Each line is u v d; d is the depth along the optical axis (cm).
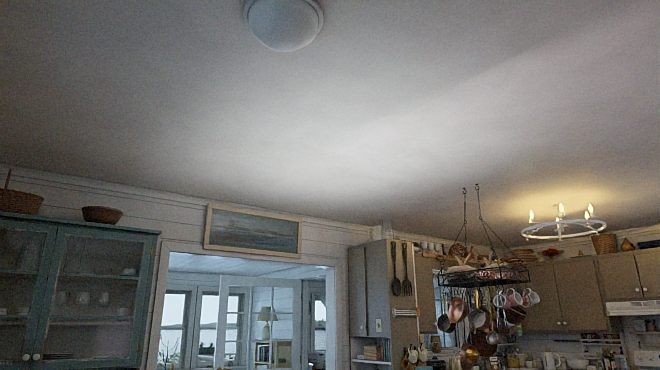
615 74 187.8
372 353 388.0
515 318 283.1
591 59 177.1
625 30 159.8
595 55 174.5
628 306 447.3
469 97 205.7
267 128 236.0
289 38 146.3
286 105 211.8
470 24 156.0
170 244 333.5
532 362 510.8
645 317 458.9
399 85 195.0
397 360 365.0
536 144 259.4
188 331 598.5
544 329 511.6
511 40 164.9
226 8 147.3
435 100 208.2
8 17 150.8
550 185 335.2
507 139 252.2
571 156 278.2
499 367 532.0
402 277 394.8
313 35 150.5
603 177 318.1
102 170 296.4
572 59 177.0
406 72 185.1
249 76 187.2
